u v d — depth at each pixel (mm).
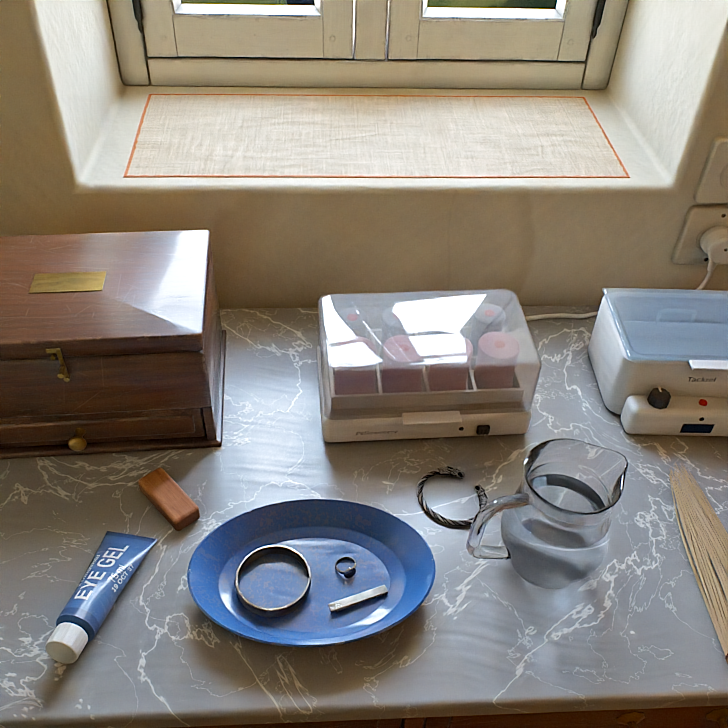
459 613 686
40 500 762
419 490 778
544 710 639
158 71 1082
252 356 927
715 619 682
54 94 818
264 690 630
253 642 660
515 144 998
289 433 837
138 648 653
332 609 672
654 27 975
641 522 765
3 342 703
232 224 932
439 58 1091
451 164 954
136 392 759
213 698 624
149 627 667
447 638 668
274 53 1074
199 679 635
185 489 777
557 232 964
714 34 829
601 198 934
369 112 1055
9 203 898
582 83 1127
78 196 896
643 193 933
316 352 935
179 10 1035
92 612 641
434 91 1115
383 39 1068
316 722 688
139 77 1086
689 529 750
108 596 661
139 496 769
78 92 894
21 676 632
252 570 706
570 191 927
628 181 938
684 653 664
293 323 974
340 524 737
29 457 799
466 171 942
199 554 689
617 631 678
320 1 1032
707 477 810
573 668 651
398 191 915
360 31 1059
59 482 779
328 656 653
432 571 681
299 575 703
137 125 1008
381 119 1040
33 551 719
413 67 1097
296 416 856
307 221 935
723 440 849
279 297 1010
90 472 790
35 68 795
